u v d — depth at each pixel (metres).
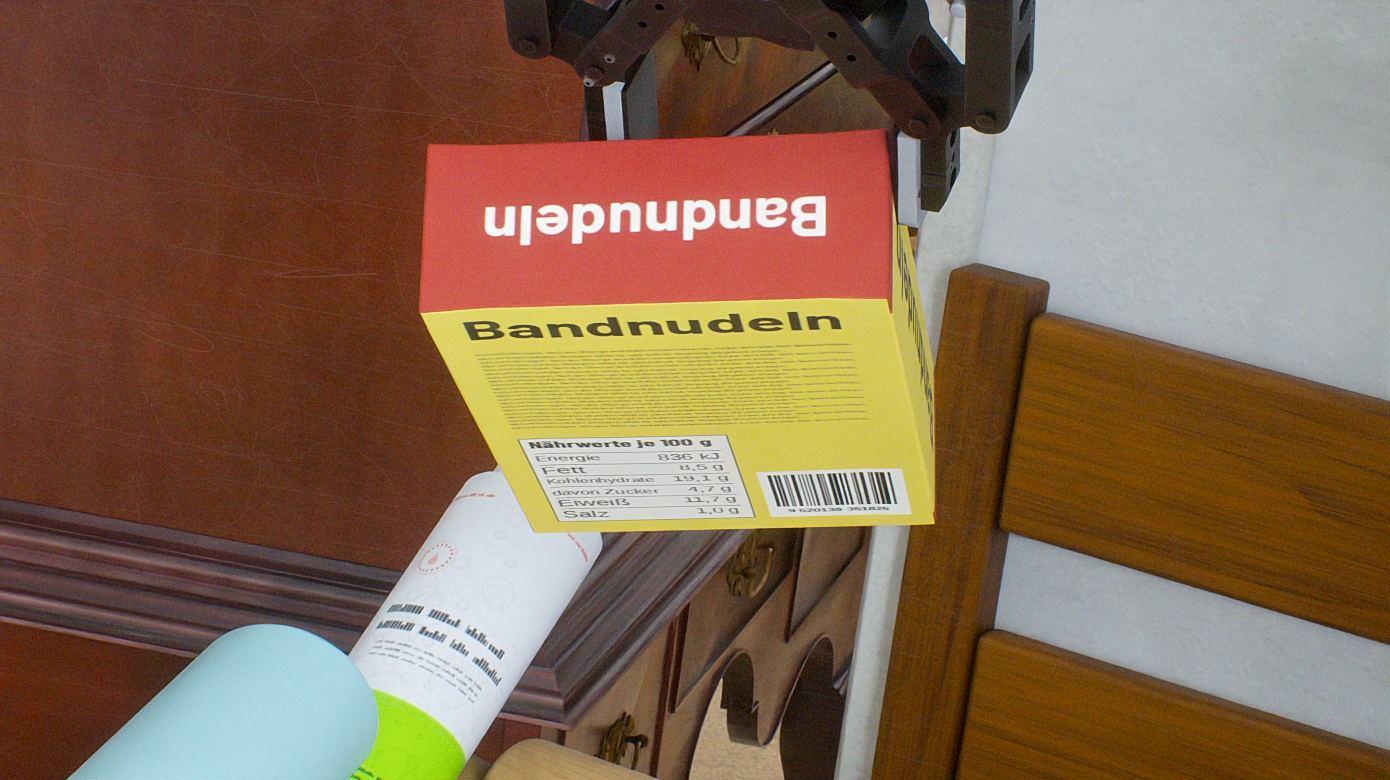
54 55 2.009
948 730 1.986
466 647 1.508
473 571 1.526
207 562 2.054
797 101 2.428
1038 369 1.917
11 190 2.037
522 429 1.116
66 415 2.067
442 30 1.952
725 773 3.486
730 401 1.091
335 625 2.036
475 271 1.034
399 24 1.957
